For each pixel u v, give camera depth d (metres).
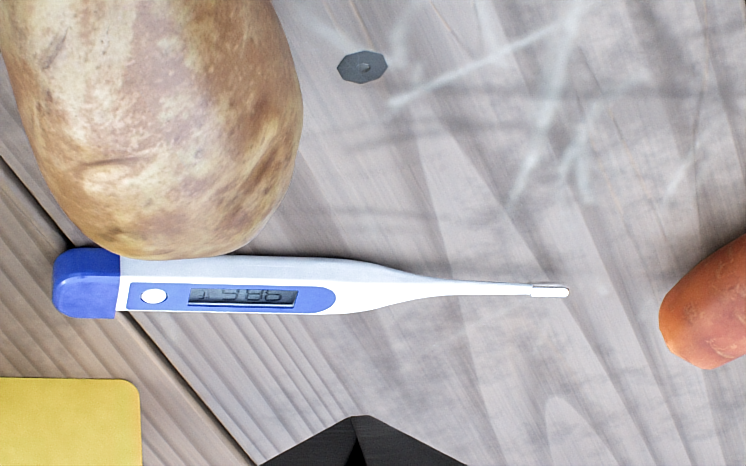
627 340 0.534
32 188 0.445
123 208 0.361
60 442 0.507
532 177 0.464
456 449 0.576
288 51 0.377
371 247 0.481
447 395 0.548
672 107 0.446
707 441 0.591
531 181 0.465
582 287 0.508
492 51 0.422
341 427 0.143
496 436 0.572
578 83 0.435
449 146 0.450
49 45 0.335
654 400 0.565
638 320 0.525
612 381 0.552
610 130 0.451
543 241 0.488
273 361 0.522
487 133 0.447
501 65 0.427
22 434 0.506
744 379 0.560
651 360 0.545
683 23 0.421
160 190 0.357
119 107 0.342
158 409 0.537
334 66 0.421
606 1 0.412
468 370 0.538
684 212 0.484
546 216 0.478
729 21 0.422
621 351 0.538
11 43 0.341
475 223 0.477
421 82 0.429
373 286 0.478
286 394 0.538
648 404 0.566
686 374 0.554
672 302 0.494
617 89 0.439
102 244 0.378
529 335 0.525
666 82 0.438
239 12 0.354
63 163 0.355
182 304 0.474
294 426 0.553
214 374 0.524
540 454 0.585
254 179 0.376
